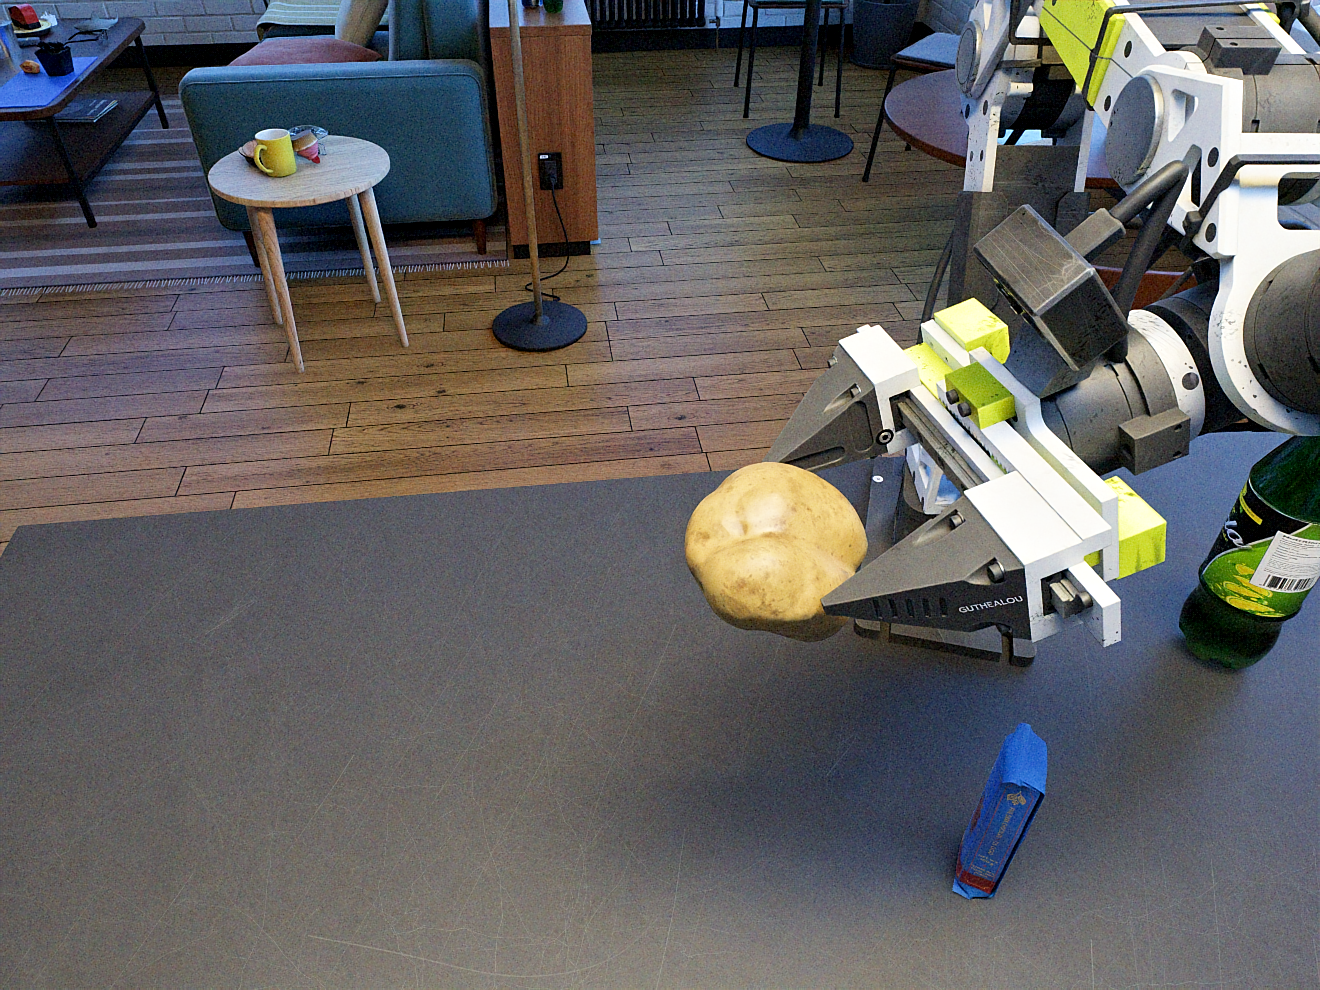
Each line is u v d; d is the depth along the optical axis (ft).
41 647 2.242
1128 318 1.228
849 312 9.514
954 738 2.063
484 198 9.836
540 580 2.423
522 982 1.665
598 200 11.592
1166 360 1.174
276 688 2.154
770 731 2.073
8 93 10.176
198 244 10.541
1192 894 1.796
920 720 2.099
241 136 9.087
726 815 1.917
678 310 9.520
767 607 1.184
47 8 14.908
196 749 2.028
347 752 2.025
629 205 11.484
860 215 11.305
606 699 2.137
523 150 8.088
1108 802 1.945
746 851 1.857
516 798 1.943
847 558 1.282
